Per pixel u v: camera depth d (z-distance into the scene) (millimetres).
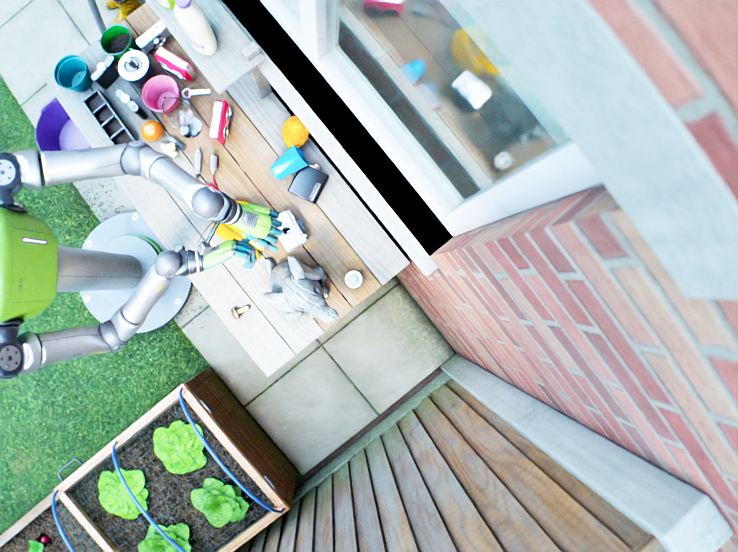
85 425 2484
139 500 2081
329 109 1504
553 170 756
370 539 1596
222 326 2557
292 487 2323
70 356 1439
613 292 641
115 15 2542
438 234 1521
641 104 370
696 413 652
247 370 2562
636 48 340
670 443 816
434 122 1528
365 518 1762
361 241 1773
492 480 1422
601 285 658
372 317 2619
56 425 2470
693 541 796
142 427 2081
